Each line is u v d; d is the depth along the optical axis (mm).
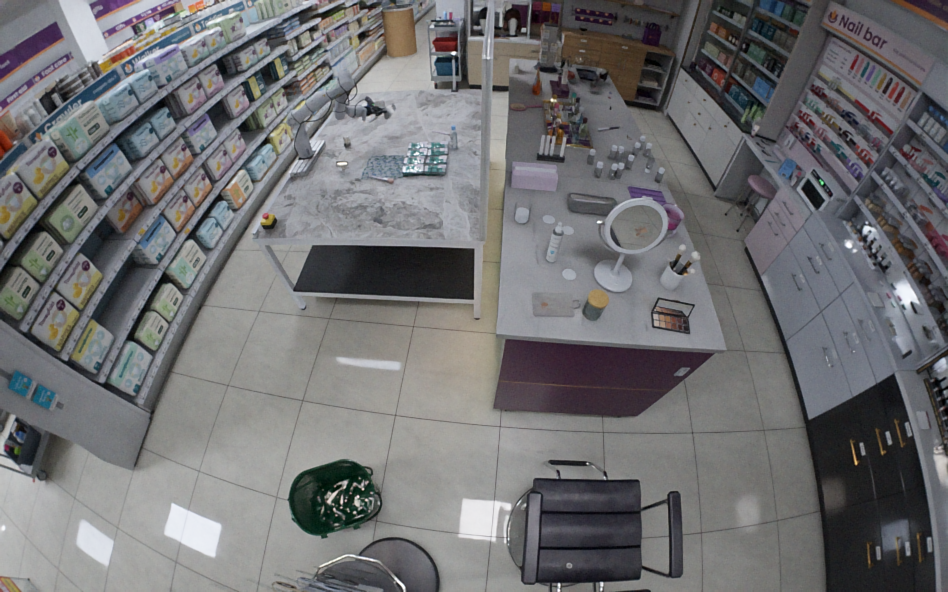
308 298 2432
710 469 1689
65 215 1212
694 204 3003
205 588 1331
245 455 1796
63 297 1278
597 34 3627
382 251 2351
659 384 1428
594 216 1522
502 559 1516
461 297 2125
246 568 1431
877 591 746
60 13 1912
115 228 1711
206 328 2299
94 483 1567
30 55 2378
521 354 1305
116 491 1567
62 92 1272
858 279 1371
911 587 560
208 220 2426
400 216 1807
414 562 1483
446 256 2311
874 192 1407
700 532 1496
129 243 1704
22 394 929
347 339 2240
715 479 1653
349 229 1765
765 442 1734
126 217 1752
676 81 3631
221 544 1489
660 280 1302
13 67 2158
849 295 1440
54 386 1142
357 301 2408
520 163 1629
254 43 2504
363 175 2033
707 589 1310
